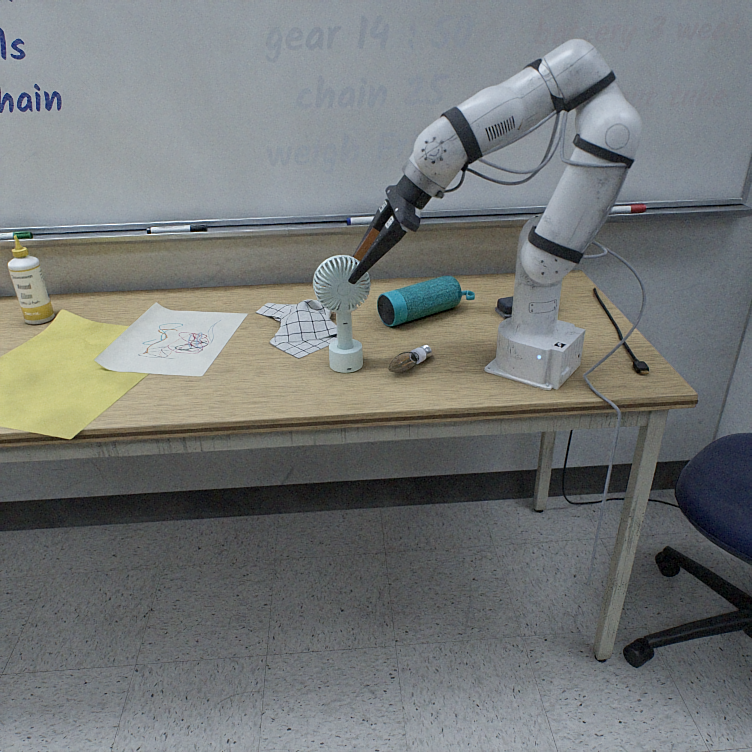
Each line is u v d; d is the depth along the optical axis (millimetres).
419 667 1530
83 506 1939
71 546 1894
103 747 1382
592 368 1168
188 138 1446
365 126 1459
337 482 1959
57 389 1198
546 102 976
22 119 1404
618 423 1121
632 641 1578
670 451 1991
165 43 1352
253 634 1619
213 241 1577
